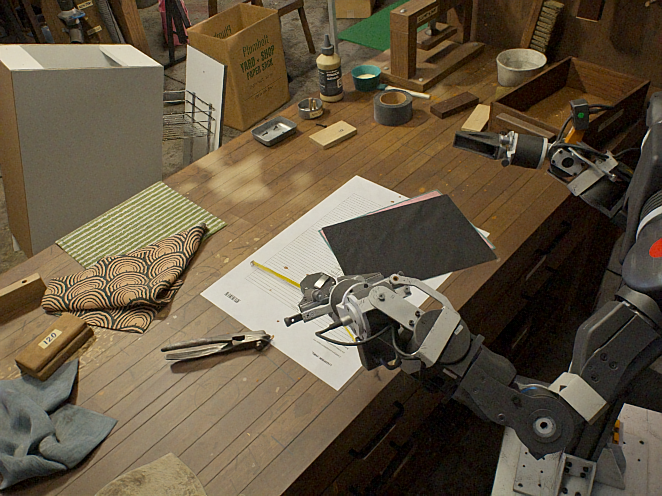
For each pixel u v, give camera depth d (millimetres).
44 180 2009
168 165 3007
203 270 1117
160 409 896
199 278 1101
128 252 1170
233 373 934
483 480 1665
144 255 1152
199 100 2440
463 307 1005
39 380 954
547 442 602
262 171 1345
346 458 1047
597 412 601
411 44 1507
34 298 1093
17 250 2372
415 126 1433
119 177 2186
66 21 2971
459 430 1620
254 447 836
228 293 1066
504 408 614
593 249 1884
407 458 1537
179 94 3451
